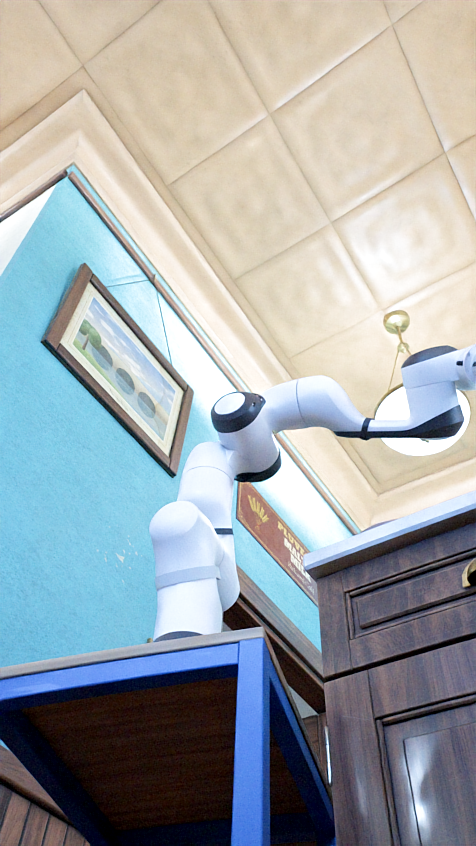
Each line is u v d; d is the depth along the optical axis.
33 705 0.921
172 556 1.214
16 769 1.724
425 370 1.409
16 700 0.915
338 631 0.964
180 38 3.268
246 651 0.860
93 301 2.948
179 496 1.400
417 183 3.614
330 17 3.201
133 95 3.422
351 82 3.355
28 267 2.705
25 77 3.404
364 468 4.834
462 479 4.783
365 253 3.852
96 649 2.140
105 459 2.592
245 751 0.769
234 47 3.284
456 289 3.974
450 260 3.865
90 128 3.478
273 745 1.022
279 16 3.212
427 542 0.983
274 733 0.946
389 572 0.984
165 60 3.322
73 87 3.420
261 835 0.706
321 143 3.511
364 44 3.265
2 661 1.834
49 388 2.484
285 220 3.753
